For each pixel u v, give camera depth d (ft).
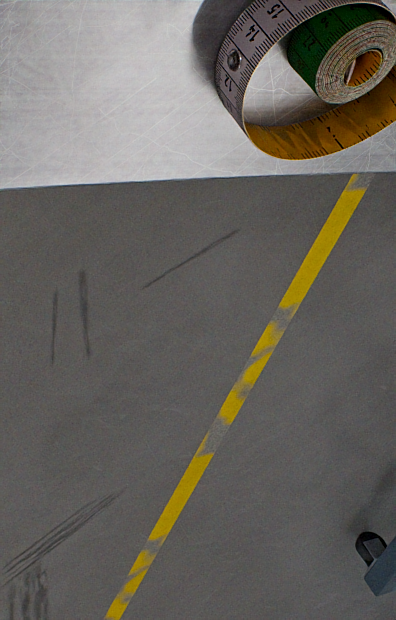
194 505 9.042
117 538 8.826
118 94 1.372
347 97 1.468
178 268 6.887
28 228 6.038
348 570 11.512
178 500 8.859
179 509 8.966
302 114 1.557
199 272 7.012
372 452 9.893
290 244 7.253
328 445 9.413
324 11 1.410
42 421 7.305
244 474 9.077
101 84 1.348
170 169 1.510
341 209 7.244
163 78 1.389
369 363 8.791
